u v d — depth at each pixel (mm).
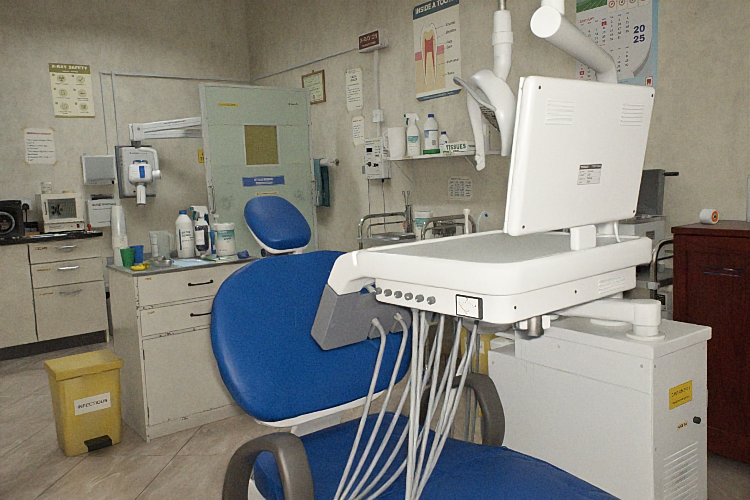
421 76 4157
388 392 1451
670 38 2847
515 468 1476
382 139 4438
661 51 2884
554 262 1066
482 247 1264
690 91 2800
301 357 1742
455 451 1644
